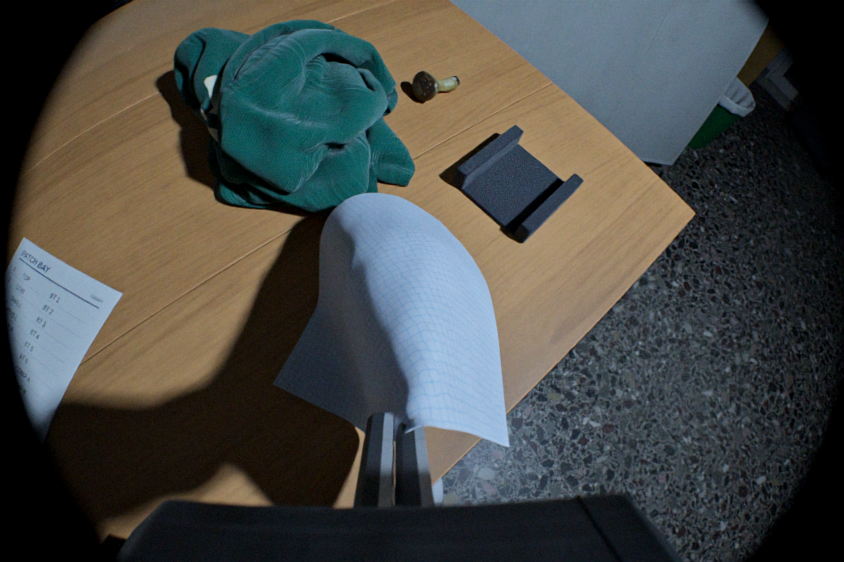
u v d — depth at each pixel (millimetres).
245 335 301
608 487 1026
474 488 979
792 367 1284
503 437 219
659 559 54
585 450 1060
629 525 62
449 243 265
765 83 2126
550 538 60
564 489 1008
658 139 1383
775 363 1278
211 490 253
